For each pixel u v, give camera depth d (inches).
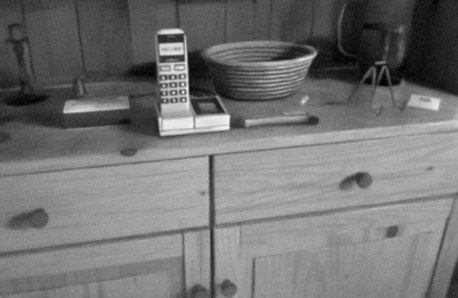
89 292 36.06
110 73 45.64
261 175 34.99
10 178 30.54
